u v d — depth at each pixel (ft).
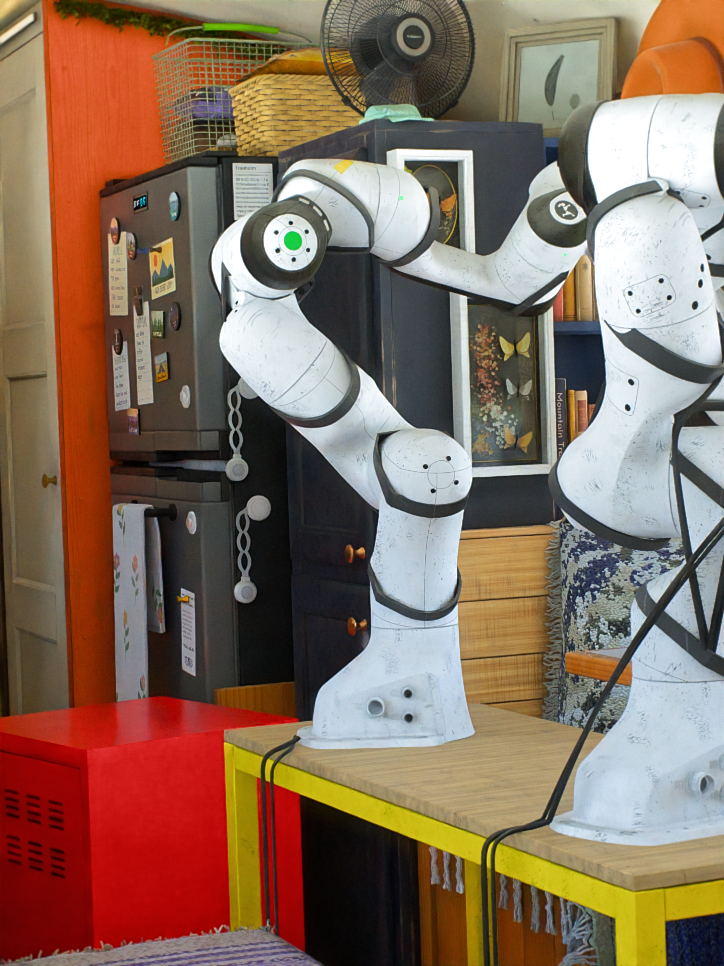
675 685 6.685
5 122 15.011
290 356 8.318
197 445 12.100
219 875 10.707
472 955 9.469
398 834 10.917
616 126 6.490
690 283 6.367
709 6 10.616
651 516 6.723
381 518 8.463
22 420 14.949
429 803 7.219
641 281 6.340
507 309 9.088
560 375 11.994
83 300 13.751
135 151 13.871
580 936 8.940
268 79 12.334
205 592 12.135
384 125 10.804
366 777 7.739
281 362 8.316
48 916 10.593
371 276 10.896
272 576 12.295
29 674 15.094
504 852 6.750
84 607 13.795
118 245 13.350
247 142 12.942
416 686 8.461
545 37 11.695
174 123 13.973
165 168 12.407
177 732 10.665
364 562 10.996
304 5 13.217
